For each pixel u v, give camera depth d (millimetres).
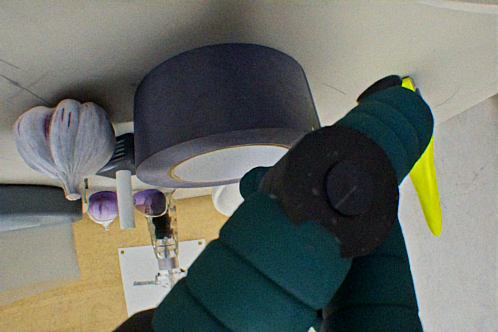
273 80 114
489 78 195
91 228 491
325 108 213
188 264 517
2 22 70
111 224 504
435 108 261
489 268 703
